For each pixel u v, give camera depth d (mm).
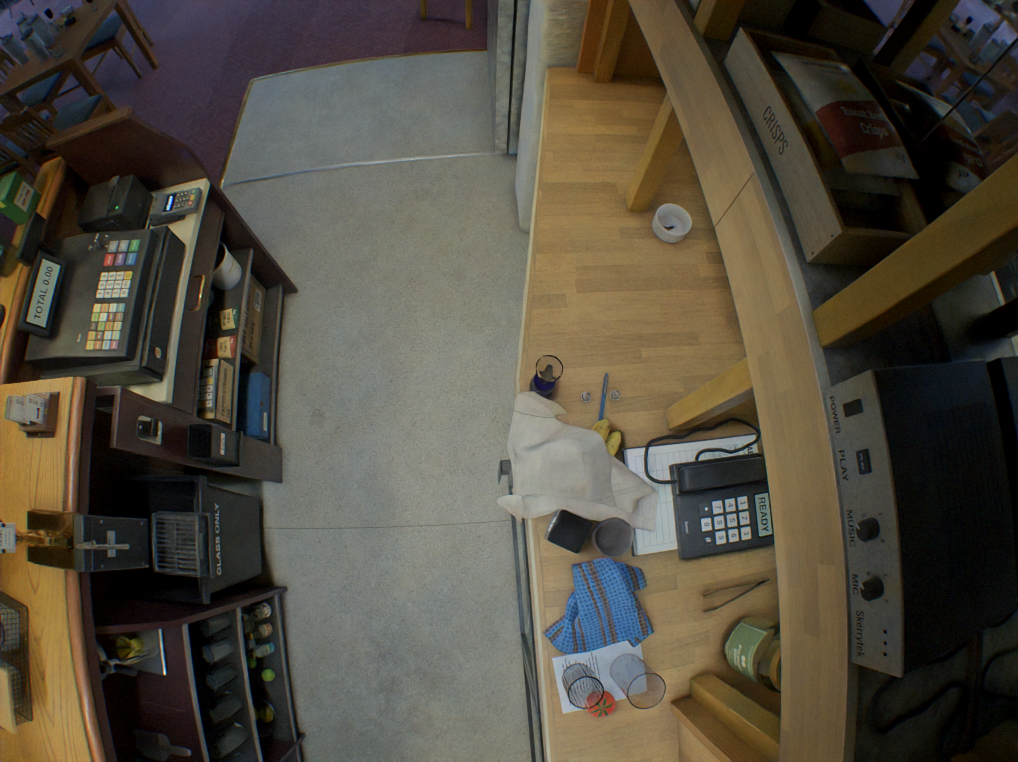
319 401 1933
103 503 1190
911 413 370
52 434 757
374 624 1700
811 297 493
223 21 2687
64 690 610
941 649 305
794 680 469
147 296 1006
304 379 1956
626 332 1036
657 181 1003
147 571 1312
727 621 872
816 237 478
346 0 2719
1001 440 366
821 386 461
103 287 943
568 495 924
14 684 551
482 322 2053
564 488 938
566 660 847
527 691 1451
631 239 1101
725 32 601
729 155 593
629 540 862
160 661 946
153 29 2715
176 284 1111
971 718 340
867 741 351
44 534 667
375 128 2341
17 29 3021
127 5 2180
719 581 896
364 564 1764
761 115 540
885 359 476
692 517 874
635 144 1187
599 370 1010
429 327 2038
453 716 1607
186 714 928
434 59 2513
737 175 582
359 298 2065
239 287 1611
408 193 2224
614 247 1093
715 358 1028
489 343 2028
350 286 2079
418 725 1589
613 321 1041
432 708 1613
